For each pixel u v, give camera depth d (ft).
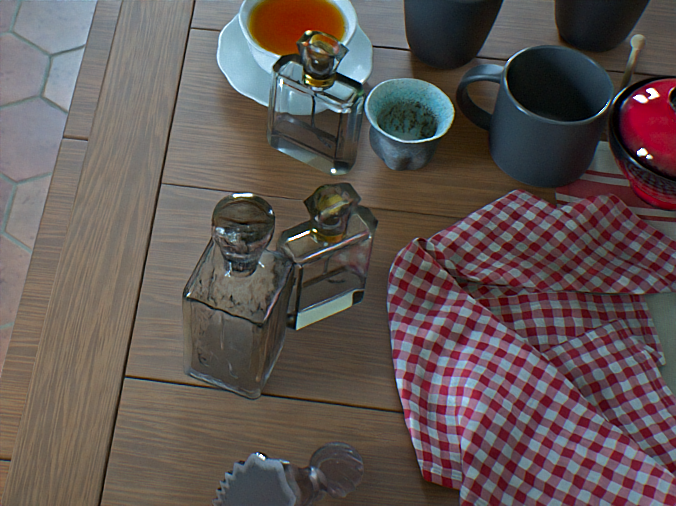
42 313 3.795
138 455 3.401
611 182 3.960
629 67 3.918
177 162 4.025
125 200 3.931
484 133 4.094
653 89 3.819
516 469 3.343
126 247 3.821
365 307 3.686
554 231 3.794
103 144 4.070
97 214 3.898
